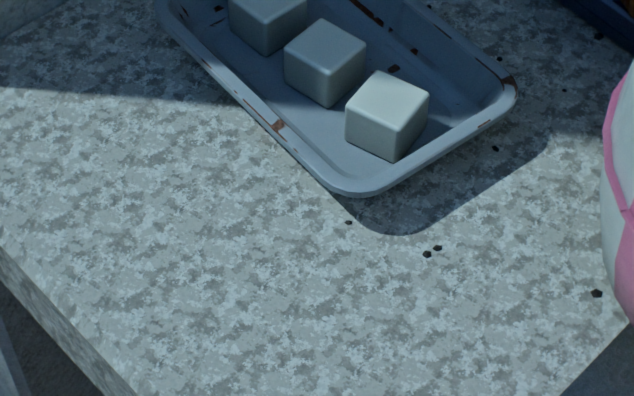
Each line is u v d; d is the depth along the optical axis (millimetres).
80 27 520
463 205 454
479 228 446
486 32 519
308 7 523
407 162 435
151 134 477
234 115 484
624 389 396
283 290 427
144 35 517
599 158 470
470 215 451
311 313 421
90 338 417
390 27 506
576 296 426
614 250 388
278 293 426
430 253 438
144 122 482
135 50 510
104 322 417
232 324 417
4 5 511
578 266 435
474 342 413
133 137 476
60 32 518
